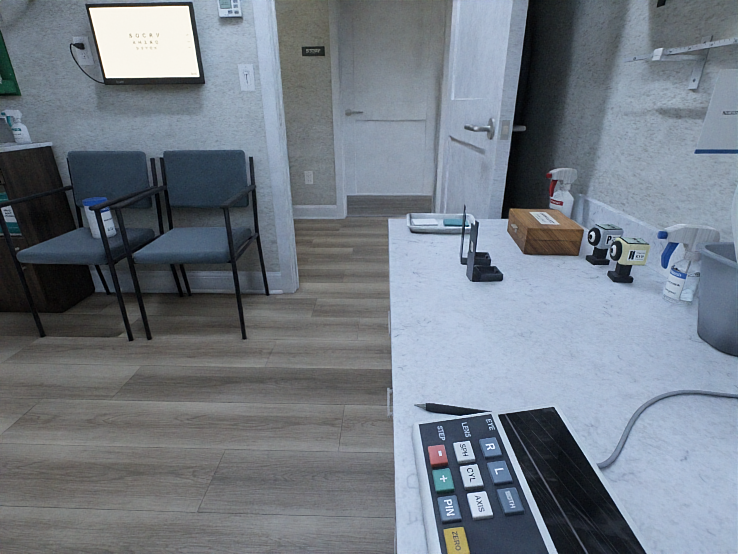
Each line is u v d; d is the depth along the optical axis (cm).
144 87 202.5
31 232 202.8
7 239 180.8
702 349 58.3
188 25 184.8
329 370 173.9
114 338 198.8
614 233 85.1
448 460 36.7
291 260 238.4
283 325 209.5
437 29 341.4
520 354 57.5
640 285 78.8
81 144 215.0
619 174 102.1
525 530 29.9
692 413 46.3
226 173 208.3
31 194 202.6
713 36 72.8
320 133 371.6
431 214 121.8
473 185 153.3
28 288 191.2
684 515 34.9
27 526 109.8
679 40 81.3
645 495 36.7
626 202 99.1
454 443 37.8
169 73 193.3
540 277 82.7
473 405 47.9
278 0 330.2
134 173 207.7
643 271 85.3
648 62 91.0
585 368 54.3
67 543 105.5
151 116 208.0
